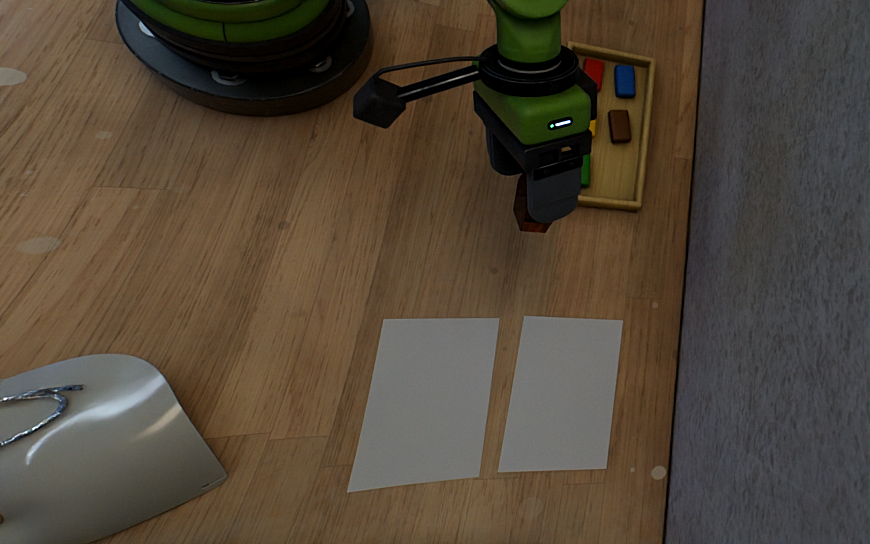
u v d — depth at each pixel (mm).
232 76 710
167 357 670
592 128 873
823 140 566
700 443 720
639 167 875
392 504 690
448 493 708
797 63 648
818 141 575
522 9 496
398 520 688
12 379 625
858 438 445
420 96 514
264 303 704
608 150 884
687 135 940
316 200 748
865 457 434
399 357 729
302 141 762
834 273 510
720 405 685
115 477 609
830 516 461
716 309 746
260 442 671
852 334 472
